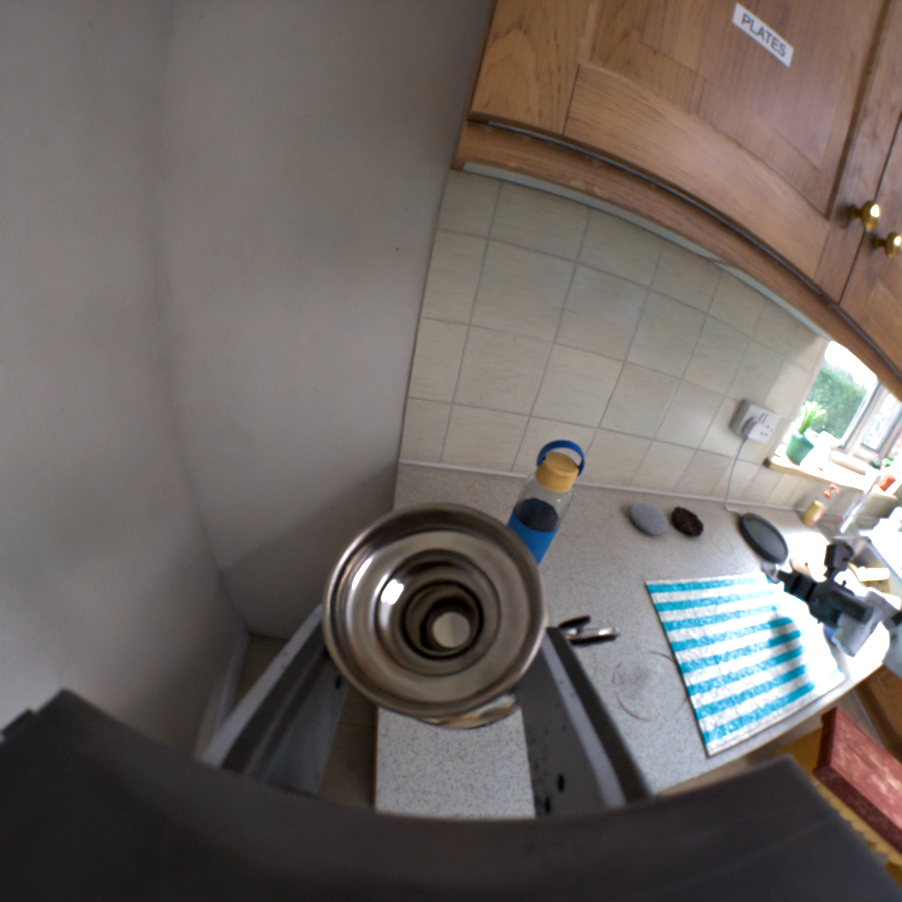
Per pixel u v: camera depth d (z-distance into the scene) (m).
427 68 0.331
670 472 0.802
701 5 0.101
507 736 0.351
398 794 0.277
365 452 0.738
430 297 0.557
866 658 0.437
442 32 0.291
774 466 0.782
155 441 0.597
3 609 0.210
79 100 0.161
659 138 0.186
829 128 0.139
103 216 0.298
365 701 1.103
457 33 0.293
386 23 0.275
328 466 0.753
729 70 0.134
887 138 0.121
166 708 0.573
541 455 0.426
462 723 0.087
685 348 0.615
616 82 0.160
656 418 0.710
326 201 0.455
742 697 0.392
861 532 0.949
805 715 0.351
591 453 0.757
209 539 0.879
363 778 0.871
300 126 0.371
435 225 0.494
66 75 0.127
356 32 0.280
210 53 0.256
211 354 0.585
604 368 0.642
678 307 0.566
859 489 0.905
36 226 0.195
